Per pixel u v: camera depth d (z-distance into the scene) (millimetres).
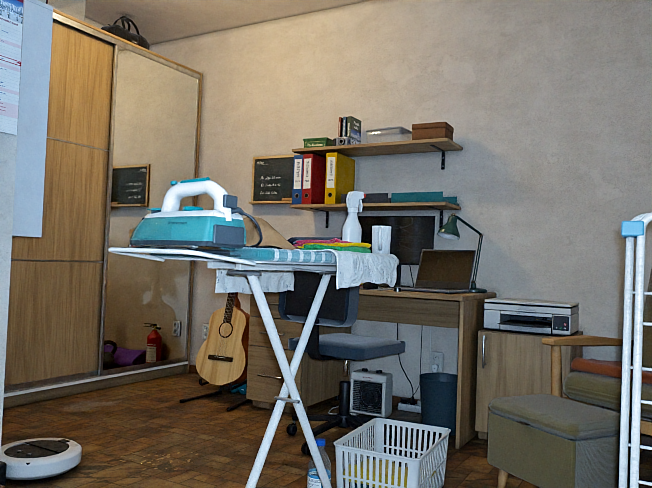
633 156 3156
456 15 3669
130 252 1326
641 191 3131
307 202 3793
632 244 1186
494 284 3484
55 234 3599
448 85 3674
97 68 3840
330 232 4037
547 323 3083
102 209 3894
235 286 1749
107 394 3754
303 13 4210
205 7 4172
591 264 3233
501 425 2292
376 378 3411
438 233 3351
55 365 3616
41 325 3530
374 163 3898
